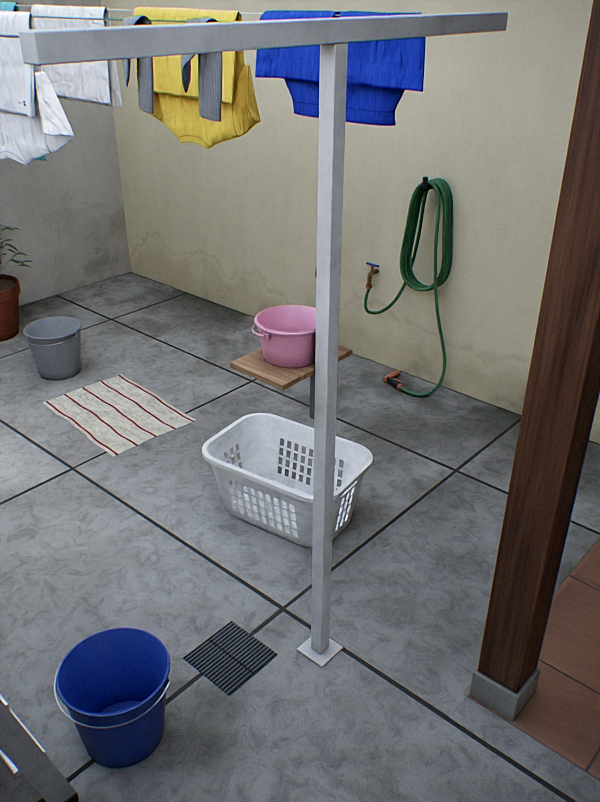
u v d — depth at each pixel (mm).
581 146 1352
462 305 3469
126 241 5079
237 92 2451
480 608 2392
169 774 1886
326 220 1585
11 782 1866
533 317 3247
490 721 2024
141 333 4281
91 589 2462
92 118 4587
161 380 3769
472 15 1717
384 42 1997
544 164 2969
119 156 4801
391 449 3215
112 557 2601
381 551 2632
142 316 4496
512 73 2922
